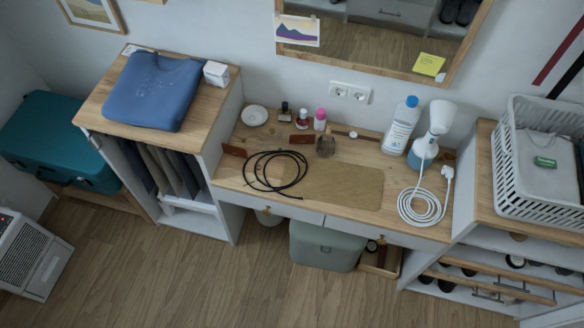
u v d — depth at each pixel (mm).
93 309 1881
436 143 1375
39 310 1872
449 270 1665
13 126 1670
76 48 1589
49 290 1893
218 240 2077
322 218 1413
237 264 2012
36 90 1778
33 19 1500
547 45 1028
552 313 1645
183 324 1856
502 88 1192
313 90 1431
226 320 1870
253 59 1375
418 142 1368
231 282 1964
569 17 947
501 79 1164
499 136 1191
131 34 1429
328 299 1930
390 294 1948
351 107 1456
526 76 1130
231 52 1374
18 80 1735
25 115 1702
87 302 1898
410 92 1311
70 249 1985
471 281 1620
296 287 1958
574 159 1118
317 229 1668
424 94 1301
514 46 1058
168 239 2074
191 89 1291
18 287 1680
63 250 1932
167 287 1944
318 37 1184
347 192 1388
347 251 1676
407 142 1408
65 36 1540
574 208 971
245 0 1166
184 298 1919
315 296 1936
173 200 1879
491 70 1146
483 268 1448
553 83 1125
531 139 1166
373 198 1378
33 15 1480
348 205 1362
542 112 1229
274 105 1569
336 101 1450
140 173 1669
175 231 2099
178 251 2042
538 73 1110
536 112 1184
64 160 1586
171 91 1290
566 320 1544
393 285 1971
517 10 969
